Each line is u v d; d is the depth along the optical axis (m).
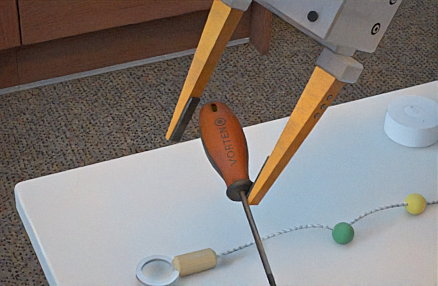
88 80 2.228
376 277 0.787
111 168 0.877
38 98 2.168
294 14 0.563
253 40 2.357
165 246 0.804
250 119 2.141
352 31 0.565
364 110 0.959
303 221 0.834
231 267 0.789
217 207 0.843
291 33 2.415
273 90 2.228
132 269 0.783
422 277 0.790
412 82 2.275
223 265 0.791
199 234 0.817
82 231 0.814
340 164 0.894
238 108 2.170
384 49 2.377
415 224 0.837
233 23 0.626
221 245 0.808
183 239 0.811
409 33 2.438
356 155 0.905
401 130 0.911
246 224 0.828
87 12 2.068
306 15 0.558
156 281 0.774
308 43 2.384
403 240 0.821
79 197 0.846
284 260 0.798
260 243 0.581
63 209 0.833
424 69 2.318
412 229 0.832
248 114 2.155
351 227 0.810
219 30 0.621
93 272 0.779
